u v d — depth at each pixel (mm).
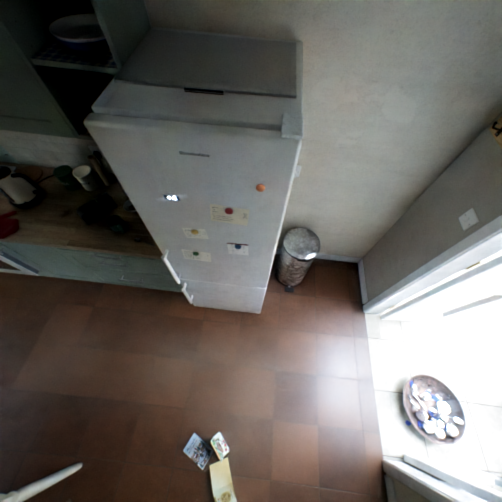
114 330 2055
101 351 1970
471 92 1062
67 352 1957
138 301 2188
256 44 886
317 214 1895
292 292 2290
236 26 947
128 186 849
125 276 1896
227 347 2025
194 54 828
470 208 1214
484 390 1943
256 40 904
